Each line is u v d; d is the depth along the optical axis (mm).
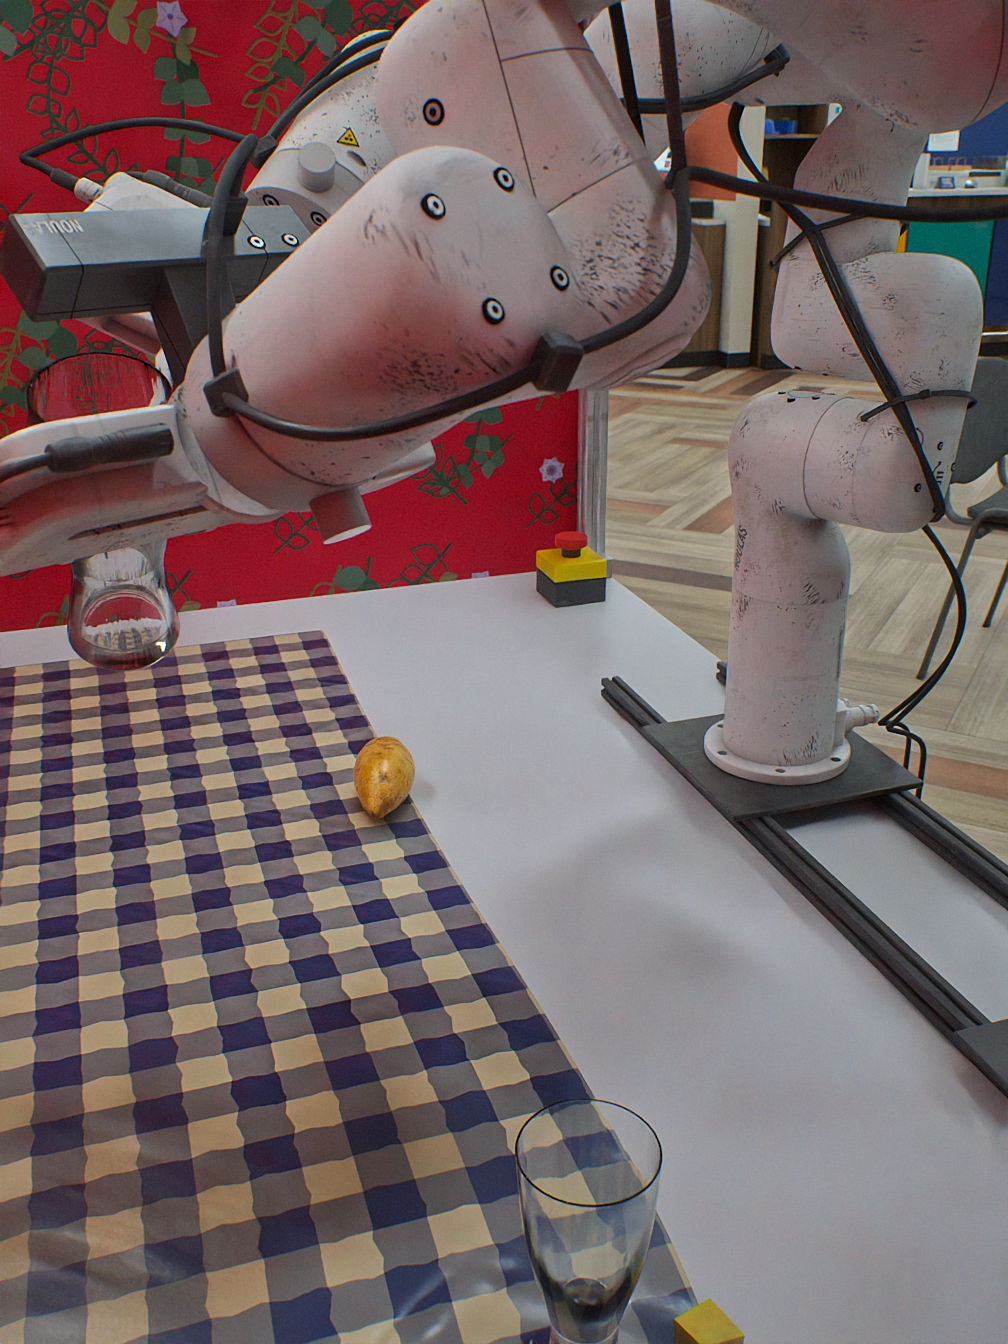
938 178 7893
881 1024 805
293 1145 713
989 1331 596
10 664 1391
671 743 1127
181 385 475
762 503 992
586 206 403
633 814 1062
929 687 1088
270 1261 638
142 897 952
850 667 3497
